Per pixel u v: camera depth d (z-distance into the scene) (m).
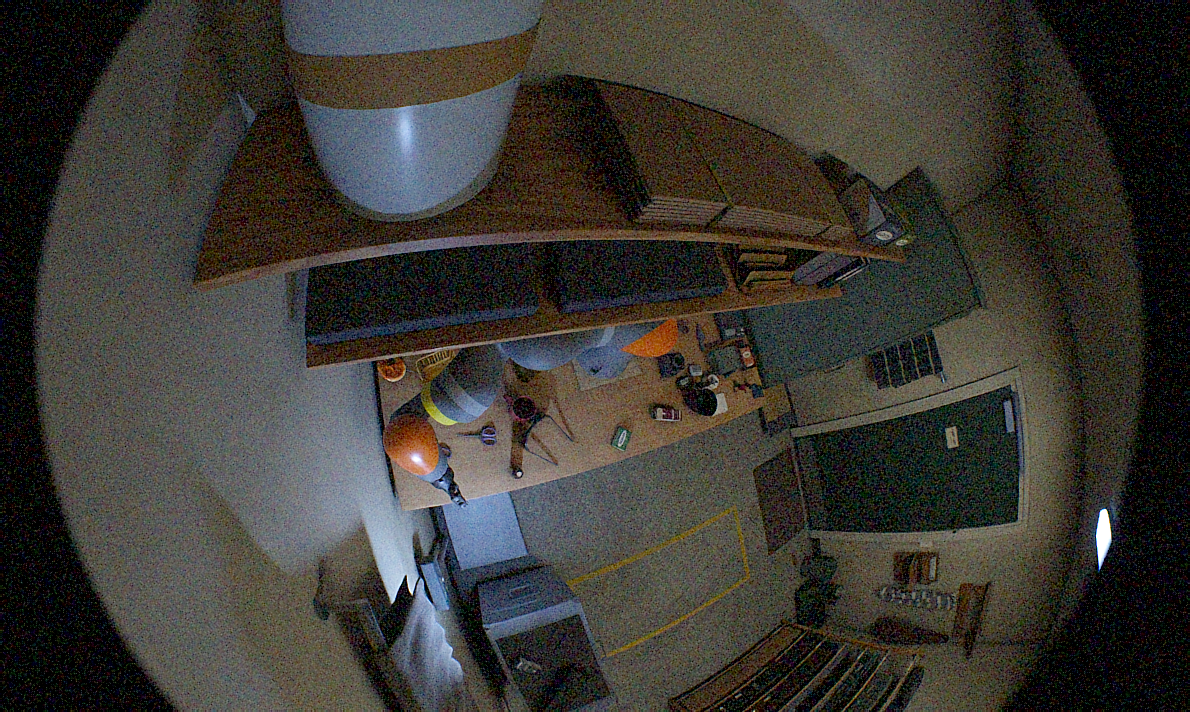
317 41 0.094
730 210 0.379
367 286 0.493
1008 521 0.741
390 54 0.119
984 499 0.984
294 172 0.239
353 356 0.499
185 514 0.116
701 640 1.817
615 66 0.395
